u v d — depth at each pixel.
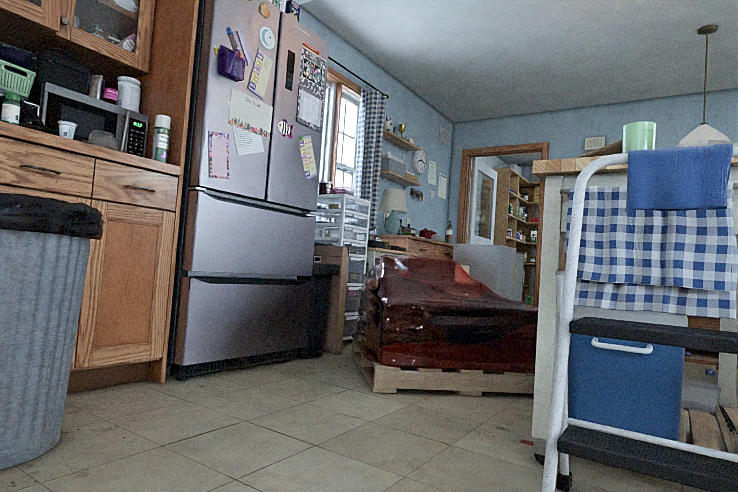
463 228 5.647
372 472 1.243
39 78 1.852
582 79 4.331
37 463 1.158
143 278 1.880
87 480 1.090
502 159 7.432
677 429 1.305
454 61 4.152
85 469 1.144
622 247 1.230
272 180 2.331
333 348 2.891
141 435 1.383
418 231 5.144
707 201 0.991
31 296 1.132
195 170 1.994
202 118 1.995
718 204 0.979
